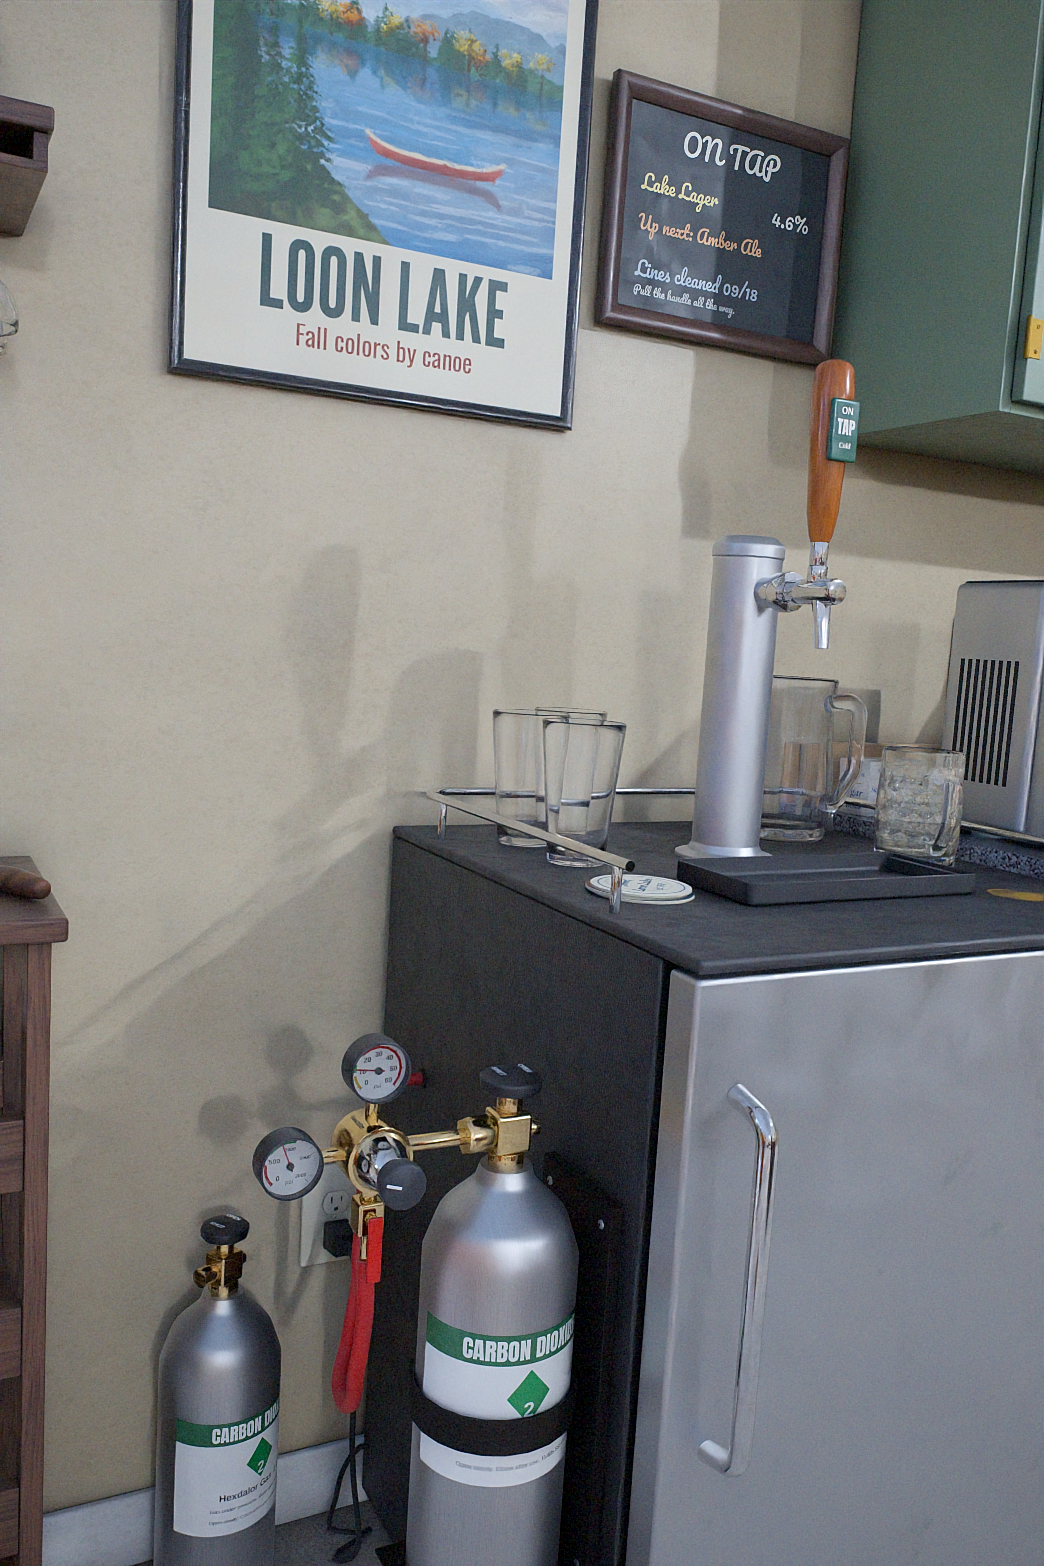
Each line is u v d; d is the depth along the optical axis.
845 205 1.701
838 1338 1.064
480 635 1.546
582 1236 1.076
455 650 1.533
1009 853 1.449
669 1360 0.983
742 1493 1.037
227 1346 1.345
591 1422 1.062
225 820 1.431
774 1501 1.055
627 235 1.546
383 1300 1.533
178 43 1.285
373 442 1.451
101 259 1.293
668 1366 0.983
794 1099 1.004
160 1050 1.433
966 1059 1.089
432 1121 1.397
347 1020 1.534
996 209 1.471
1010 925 1.138
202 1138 1.470
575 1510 1.087
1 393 1.268
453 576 1.519
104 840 1.373
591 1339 1.062
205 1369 1.335
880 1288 1.079
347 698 1.478
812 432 1.257
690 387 1.635
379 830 1.519
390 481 1.467
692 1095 0.957
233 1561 1.365
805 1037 1.001
